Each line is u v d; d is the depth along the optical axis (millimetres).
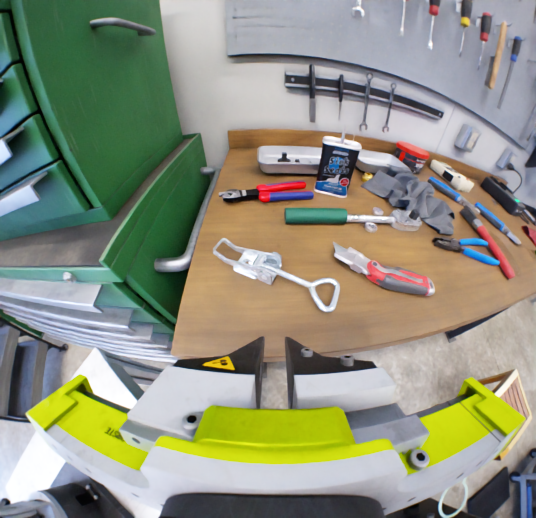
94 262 177
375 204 352
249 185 384
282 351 178
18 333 502
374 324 194
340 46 312
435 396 747
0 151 68
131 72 196
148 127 290
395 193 347
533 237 323
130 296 238
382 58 320
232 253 261
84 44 89
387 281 211
